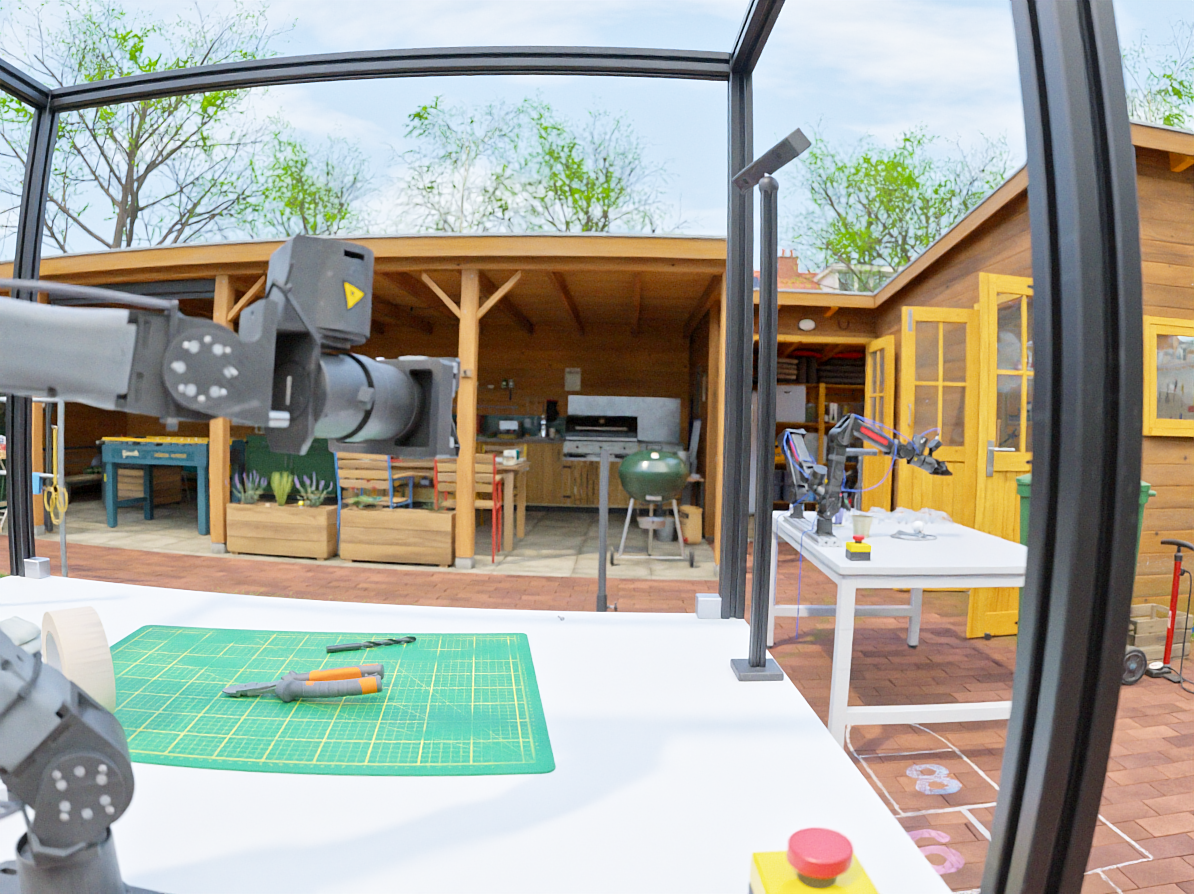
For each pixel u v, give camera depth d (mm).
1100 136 298
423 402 522
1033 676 320
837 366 8875
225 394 377
